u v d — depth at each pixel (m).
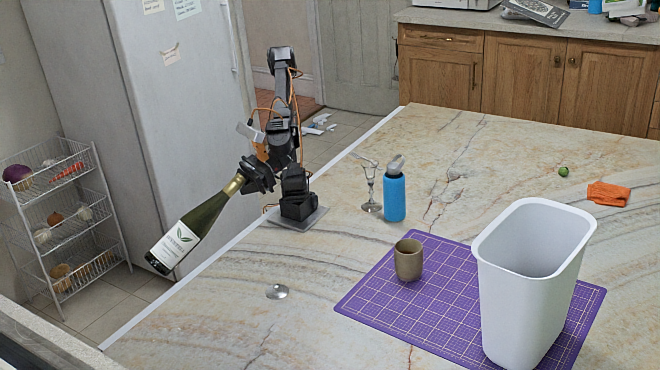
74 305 2.821
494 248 1.373
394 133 2.552
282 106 1.616
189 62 2.539
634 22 2.878
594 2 3.120
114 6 2.178
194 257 2.836
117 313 2.745
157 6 2.336
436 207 2.019
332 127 4.334
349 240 1.892
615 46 2.903
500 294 1.266
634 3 2.851
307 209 2.001
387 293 1.653
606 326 1.482
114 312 2.753
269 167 1.452
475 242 1.301
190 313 1.650
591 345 1.433
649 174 2.093
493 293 1.279
